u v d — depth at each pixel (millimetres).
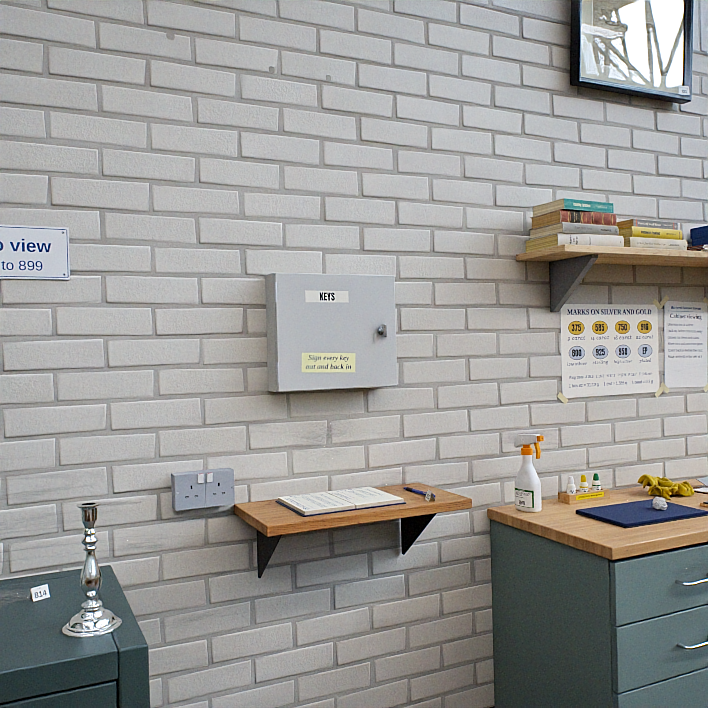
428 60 2089
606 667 1750
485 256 2173
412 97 2067
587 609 1803
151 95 1756
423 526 1924
